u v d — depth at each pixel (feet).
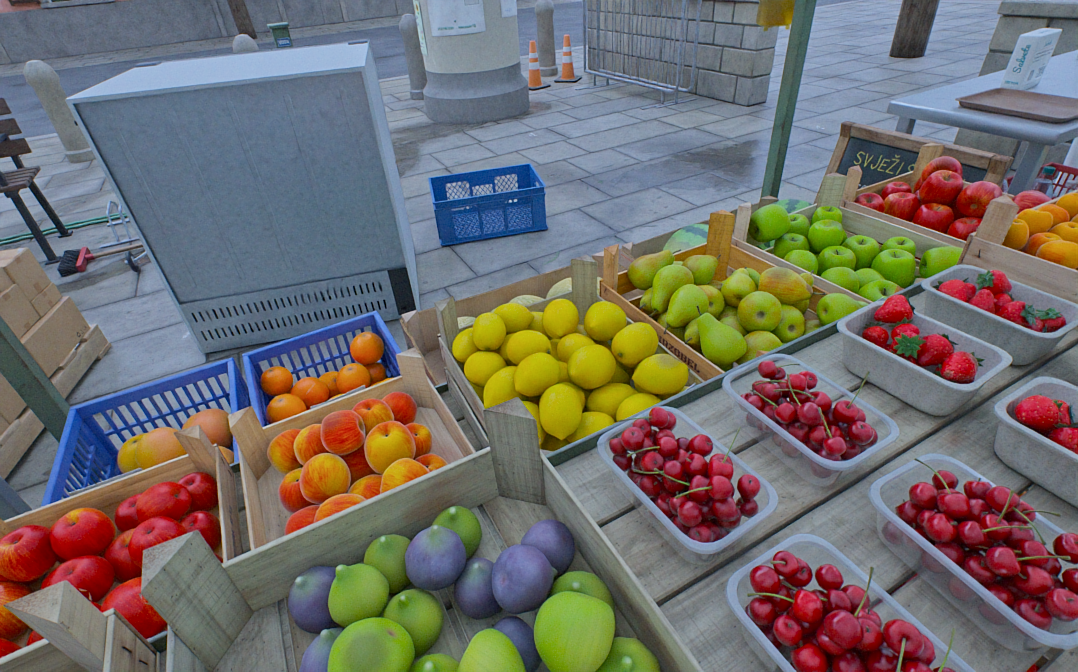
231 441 3.774
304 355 7.301
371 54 7.713
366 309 7.659
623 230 9.718
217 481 2.462
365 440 2.458
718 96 16.513
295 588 1.347
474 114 16.200
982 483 1.389
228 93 5.842
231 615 1.371
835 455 1.544
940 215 3.718
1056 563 1.240
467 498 1.634
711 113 15.462
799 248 3.561
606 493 1.701
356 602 1.264
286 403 3.536
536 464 1.553
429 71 16.318
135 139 5.888
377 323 4.137
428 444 2.673
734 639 1.326
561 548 1.405
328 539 1.448
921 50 19.317
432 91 16.471
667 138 13.873
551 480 1.526
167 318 8.337
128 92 5.611
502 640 1.143
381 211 6.913
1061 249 2.185
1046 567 1.242
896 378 1.890
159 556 1.181
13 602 1.114
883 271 3.341
